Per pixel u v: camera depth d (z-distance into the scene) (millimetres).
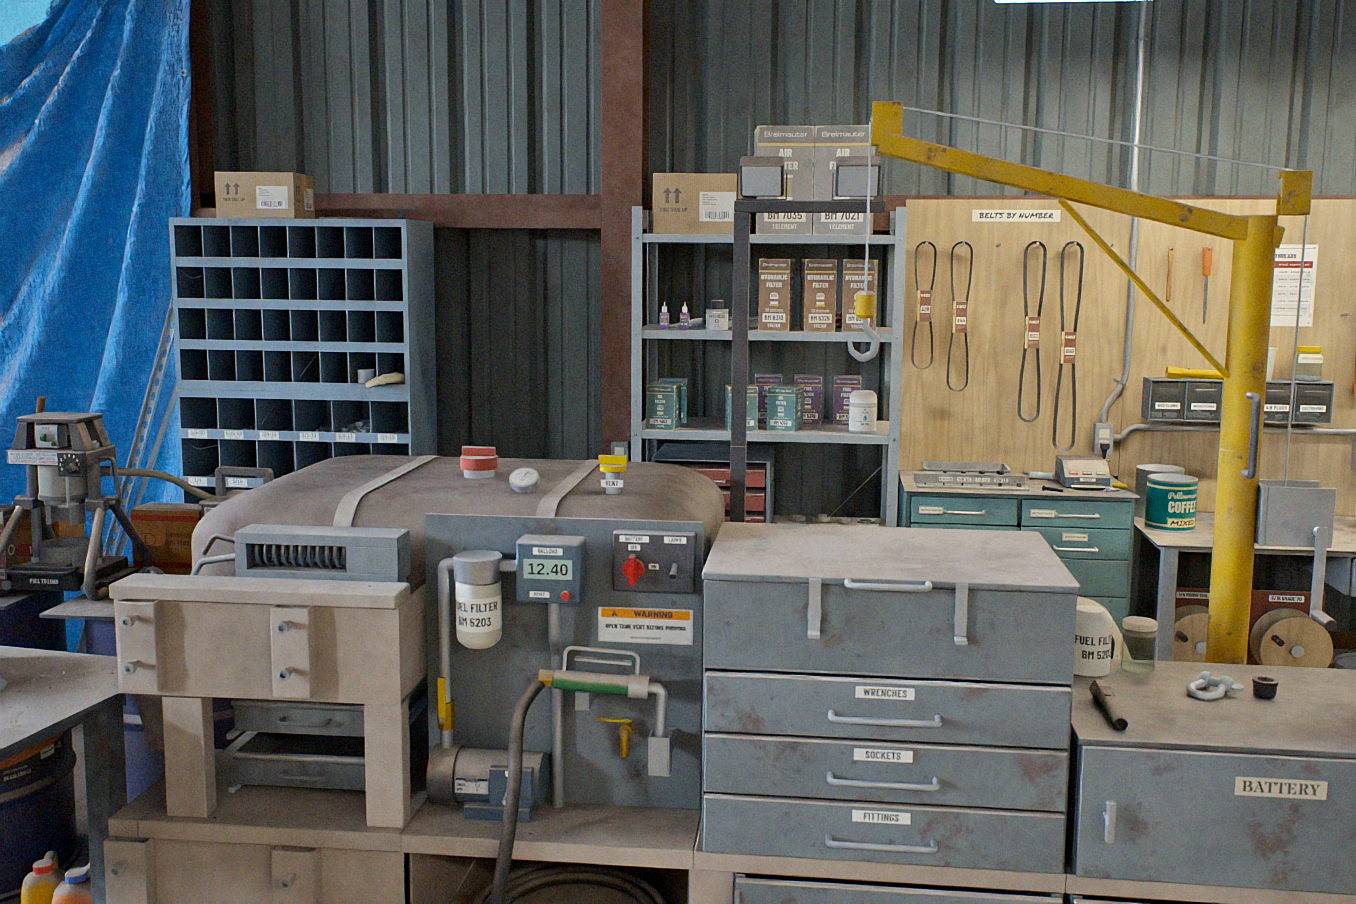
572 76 4957
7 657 2993
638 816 2784
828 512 5077
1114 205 3037
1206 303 4557
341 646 2671
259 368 4917
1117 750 2479
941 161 3066
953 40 4813
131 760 3484
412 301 4664
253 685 2704
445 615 2740
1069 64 4751
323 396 4699
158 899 2797
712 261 4993
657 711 2697
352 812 2796
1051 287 4649
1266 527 3079
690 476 3299
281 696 2658
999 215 4634
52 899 3281
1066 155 4796
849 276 4398
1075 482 4455
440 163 5060
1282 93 4685
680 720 2796
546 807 2826
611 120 4765
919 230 4673
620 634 2784
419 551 2825
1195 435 4663
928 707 2509
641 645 2783
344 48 5040
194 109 5122
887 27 4804
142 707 2788
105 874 2758
